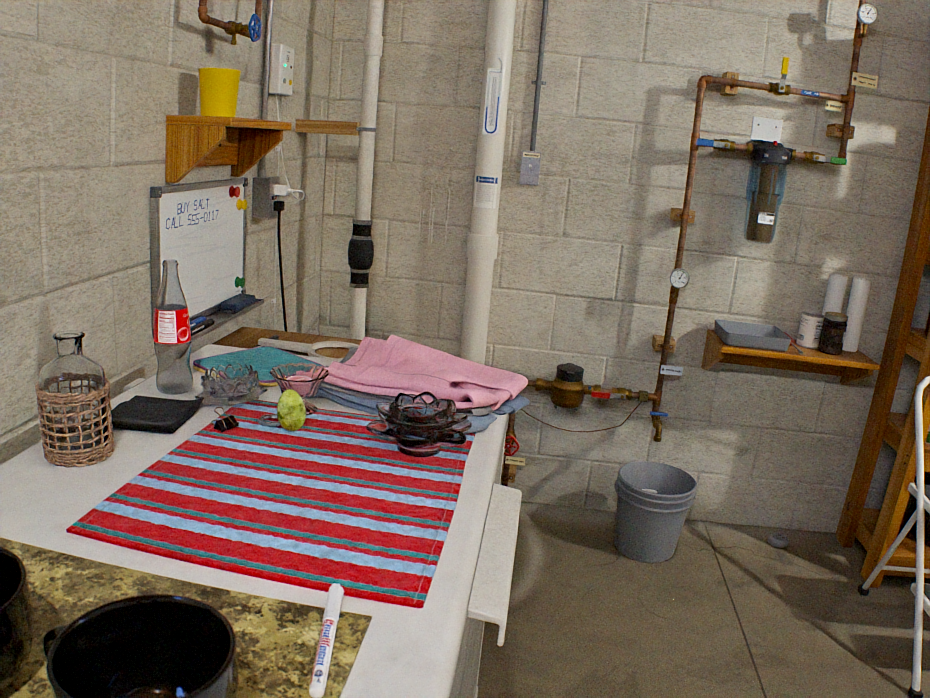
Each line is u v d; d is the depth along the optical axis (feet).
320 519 2.522
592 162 7.620
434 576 2.269
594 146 7.572
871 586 7.193
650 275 7.861
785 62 6.700
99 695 1.475
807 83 7.106
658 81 7.303
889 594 7.074
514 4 7.057
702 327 7.940
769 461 8.254
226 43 5.199
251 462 2.907
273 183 6.138
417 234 8.065
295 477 2.818
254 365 4.100
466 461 3.147
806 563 7.680
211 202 5.284
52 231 3.538
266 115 6.008
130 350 4.467
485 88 7.284
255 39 4.843
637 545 7.541
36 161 3.328
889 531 7.001
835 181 7.325
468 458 3.179
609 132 7.513
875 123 7.102
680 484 7.898
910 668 5.870
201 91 4.624
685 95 7.305
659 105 7.369
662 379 7.835
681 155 7.478
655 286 7.885
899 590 7.150
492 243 7.697
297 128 6.915
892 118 7.061
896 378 7.444
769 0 6.923
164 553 2.201
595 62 7.335
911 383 7.784
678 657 6.040
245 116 5.756
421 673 1.818
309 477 2.831
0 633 1.422
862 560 7.766
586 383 7.916
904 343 7.332
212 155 5.145
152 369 4.779
